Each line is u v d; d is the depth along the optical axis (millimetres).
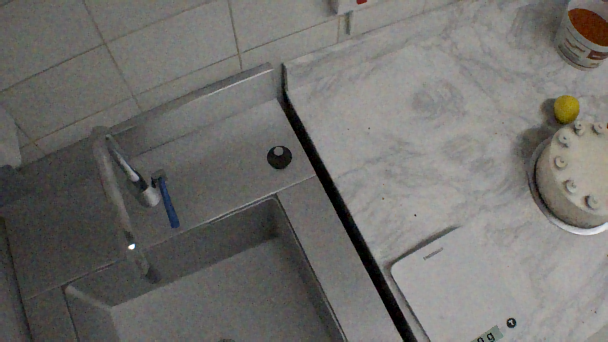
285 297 1098
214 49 851
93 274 891
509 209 922
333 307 858
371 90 1032
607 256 877
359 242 970
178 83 886
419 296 844
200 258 1062
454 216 920
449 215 921
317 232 913
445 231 908
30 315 852
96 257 898
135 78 822
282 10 840
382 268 884
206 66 881
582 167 864
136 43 754
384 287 922
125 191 951
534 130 990
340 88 1035
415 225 914
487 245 895
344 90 1033
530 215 916
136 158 979
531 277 868
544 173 896
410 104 1018
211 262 1115
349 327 843
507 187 941
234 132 998
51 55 688
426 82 1039
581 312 837
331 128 998
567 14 987
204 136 996
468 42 1082
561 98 965
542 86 1034
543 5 1132
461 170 957
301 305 1091
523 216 916
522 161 962
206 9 761
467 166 960
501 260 883
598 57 994
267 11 826
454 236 885
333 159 970
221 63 892
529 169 950
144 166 972
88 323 919
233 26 822
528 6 1130
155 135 950
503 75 1046
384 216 923
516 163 961
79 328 860
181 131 979
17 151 707
